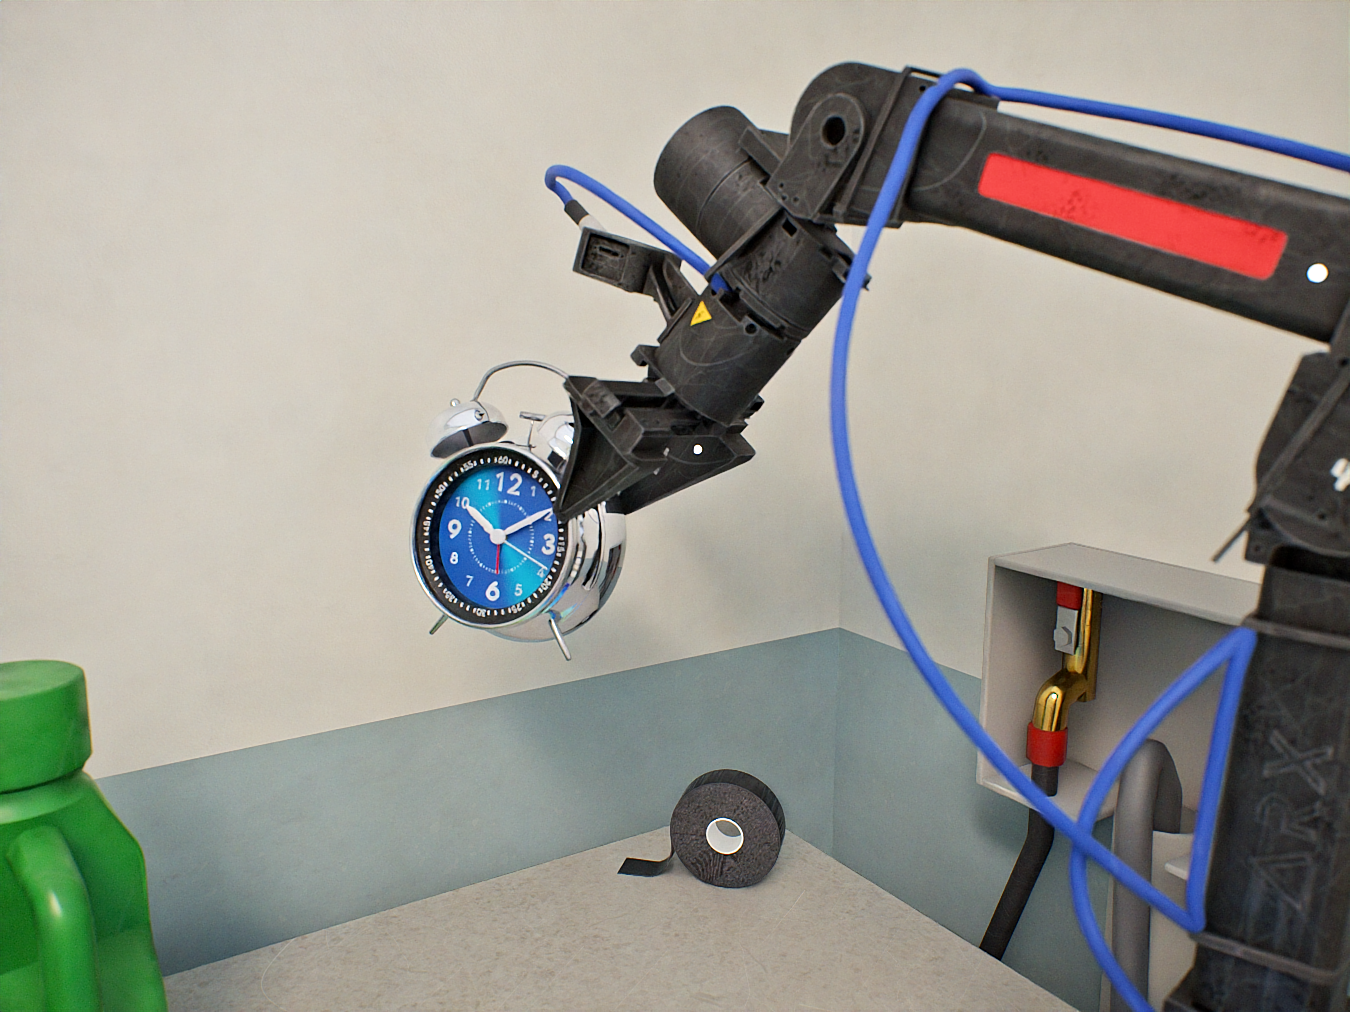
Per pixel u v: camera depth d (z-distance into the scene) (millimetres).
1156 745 728
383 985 739
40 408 689
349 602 813
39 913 497
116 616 730
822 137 514
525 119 829
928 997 729
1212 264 422
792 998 727
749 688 1032
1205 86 731
